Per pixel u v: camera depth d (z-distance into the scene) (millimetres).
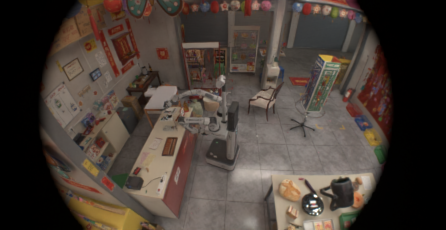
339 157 2835
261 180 2623
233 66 5554
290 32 7110
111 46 3205
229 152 2531
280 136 3343
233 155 2621
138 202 1876
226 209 2293
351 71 3936
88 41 2581
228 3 3271
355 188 1582
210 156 2742
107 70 3156
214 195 2468
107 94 3203
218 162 2674
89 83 2710
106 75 3114
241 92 4698
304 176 1872
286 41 7474
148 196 1628
